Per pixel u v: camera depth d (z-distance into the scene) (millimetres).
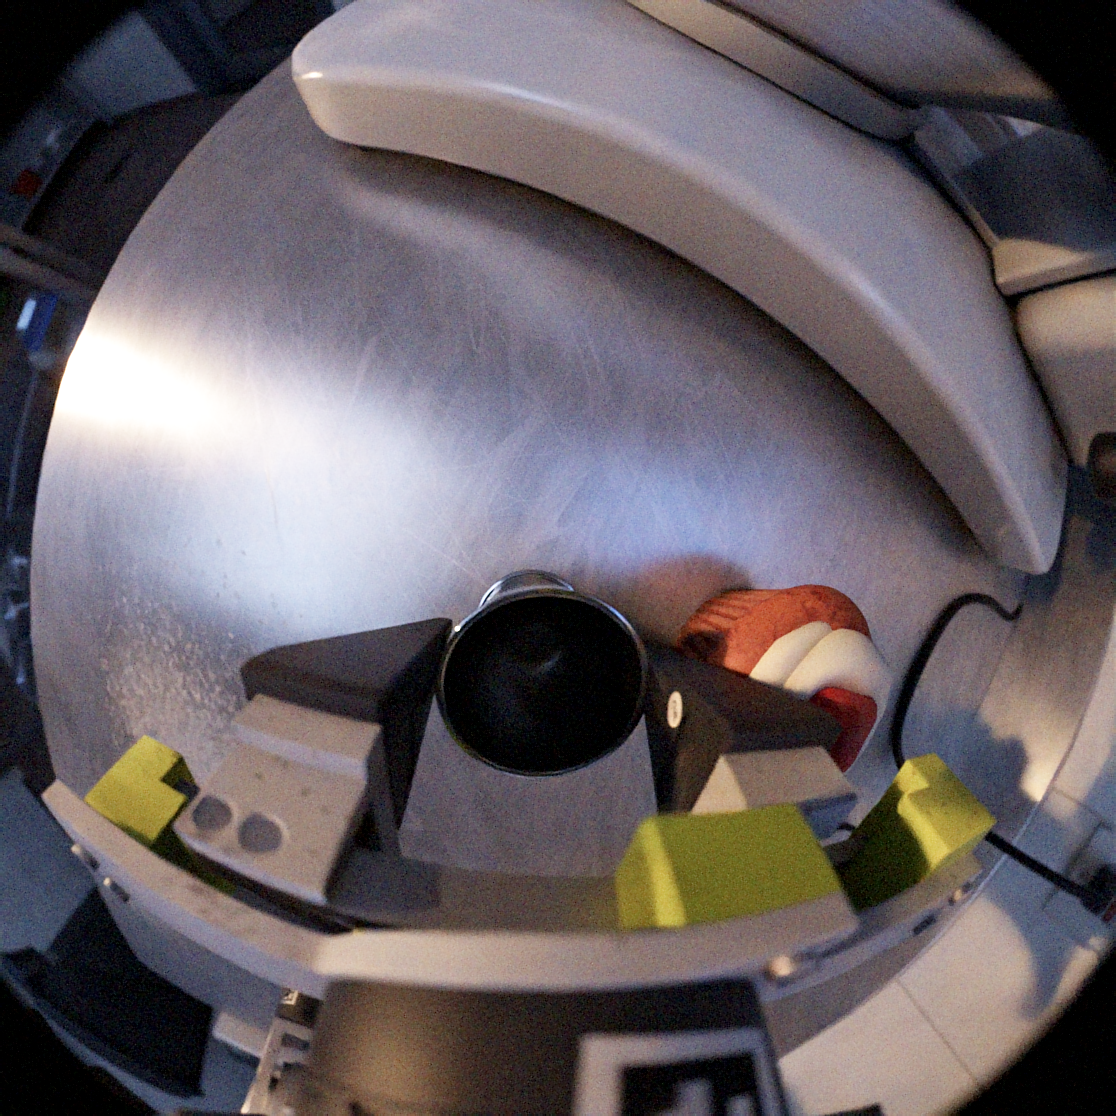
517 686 121
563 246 125
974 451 98
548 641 125
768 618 101
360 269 119
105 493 117
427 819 153
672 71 62
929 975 94
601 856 165
